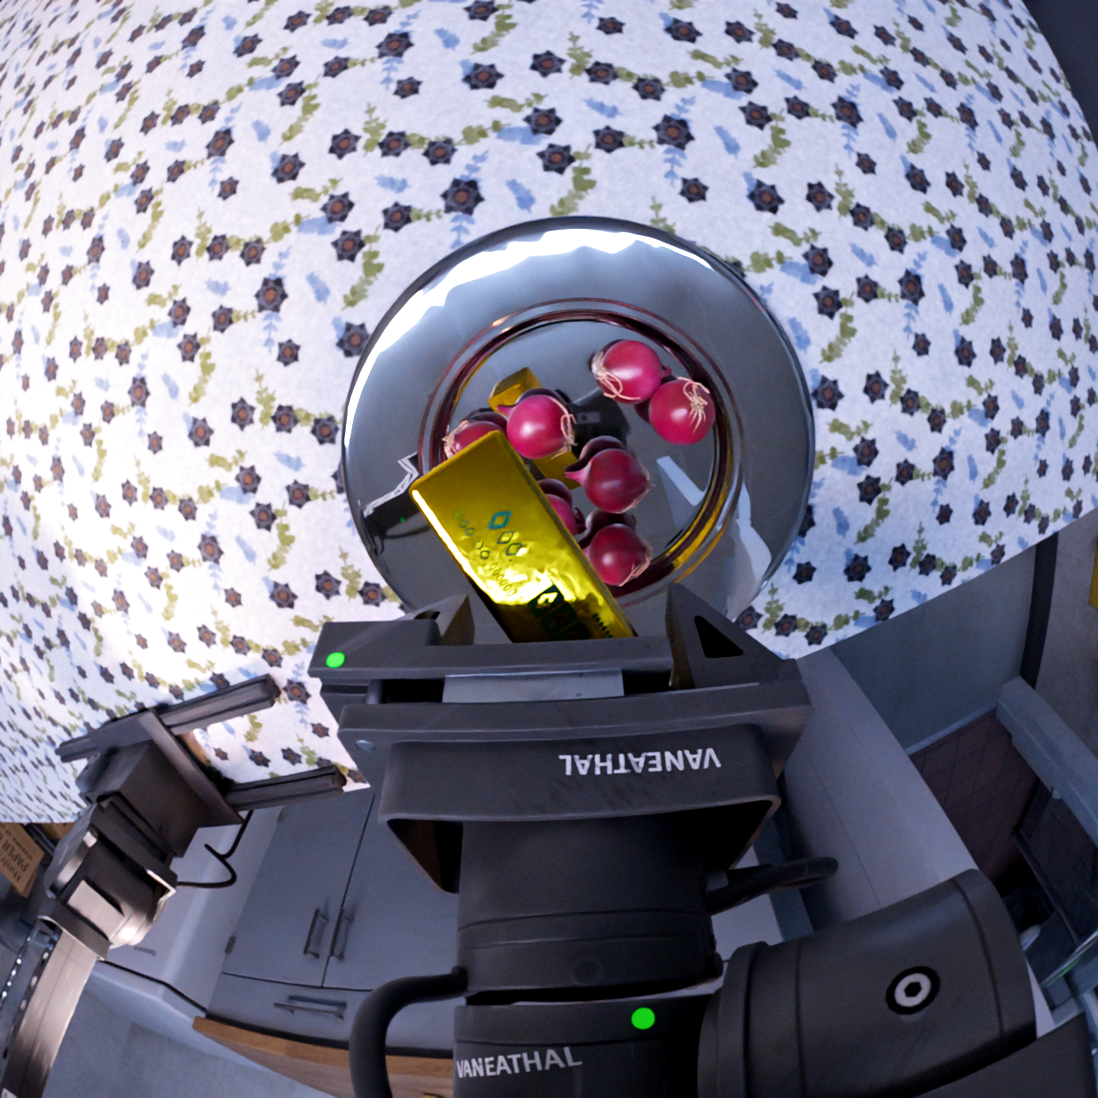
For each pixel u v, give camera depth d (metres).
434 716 0.112
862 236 0.253
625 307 0.258
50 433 0.283
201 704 0.358
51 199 0.204
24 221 0.205
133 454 0.297
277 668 0.365
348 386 0.289
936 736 1.445
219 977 0.756
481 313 0.255
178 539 0.323
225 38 0.178
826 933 0.070
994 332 0.270
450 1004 0.673
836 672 0.632
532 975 0.075
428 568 0.309
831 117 0.220
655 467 0.311
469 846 0.107
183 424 0.291
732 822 0.127
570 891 0.087
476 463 0.158
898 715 1.393
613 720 0.109
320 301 0.268
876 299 0.269
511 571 0.161
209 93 0.198
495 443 0.159
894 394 0.292
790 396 0.272
